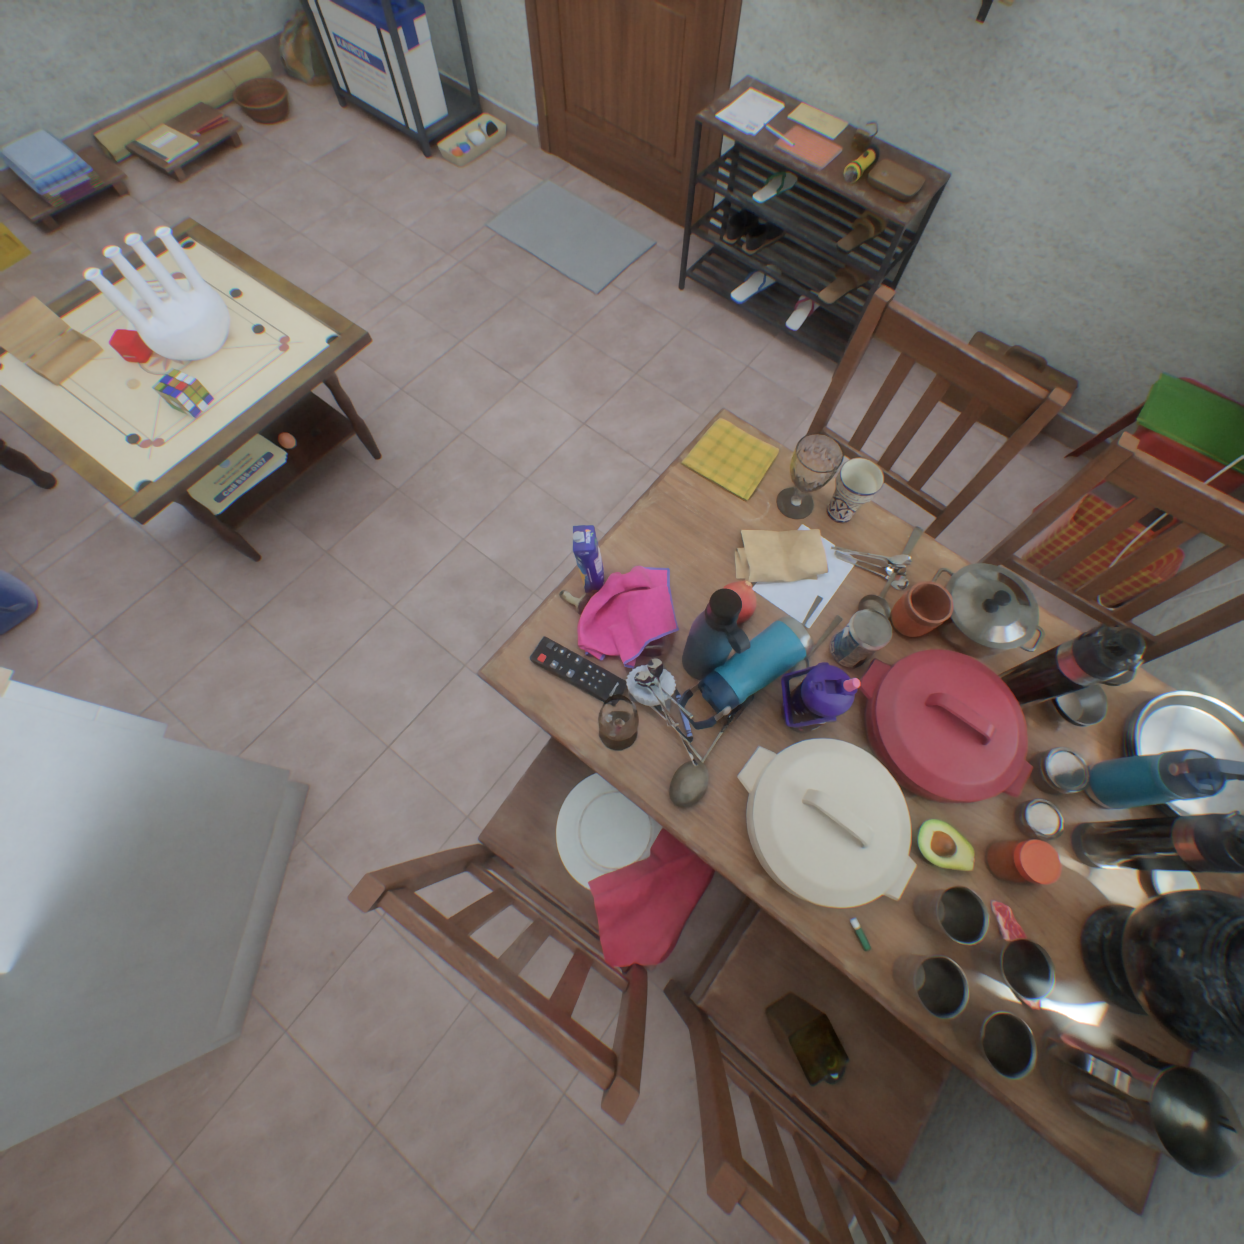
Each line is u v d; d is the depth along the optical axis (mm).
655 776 958
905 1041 1090
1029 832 927
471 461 2063
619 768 960
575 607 1063
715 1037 1009
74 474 1971
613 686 991
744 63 1941
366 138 2701
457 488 2019
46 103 2371
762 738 989
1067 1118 811
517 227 2511
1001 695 930
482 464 2060
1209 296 1647
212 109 2603
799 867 807
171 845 1151
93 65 2413
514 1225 1307
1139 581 1762
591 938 1147
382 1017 1441
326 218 2490
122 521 1913
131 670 1732
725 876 909
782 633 927
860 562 1125
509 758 1687
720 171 2267
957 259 1977
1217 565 1102
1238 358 1708
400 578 1882
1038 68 1526
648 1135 1378
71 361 1515
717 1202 629
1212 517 1045
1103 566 1809
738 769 968
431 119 2613
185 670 1740
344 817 1608
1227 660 1359
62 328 1533
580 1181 1341
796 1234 626
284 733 1684
